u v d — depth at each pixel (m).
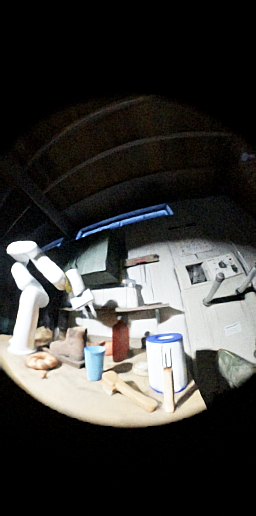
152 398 0.106
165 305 0.471
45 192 1.015
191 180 1.061
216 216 0.823
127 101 0.312
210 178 0.982
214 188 1.097
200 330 0.369
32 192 0.770
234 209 0.793
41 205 0.912
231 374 0.133
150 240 0.908
